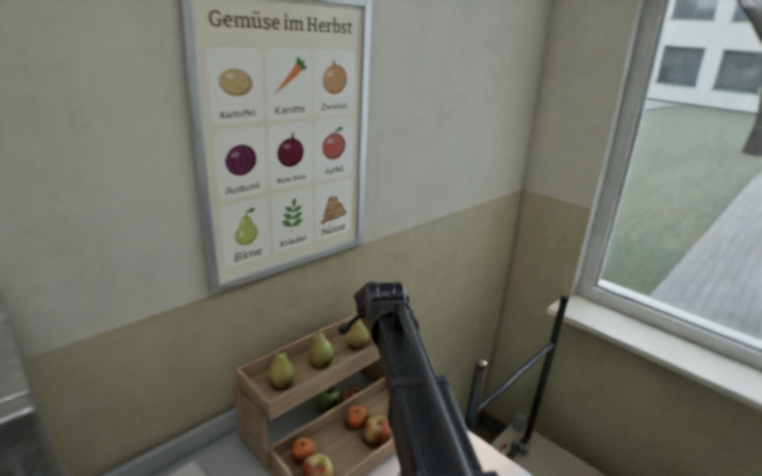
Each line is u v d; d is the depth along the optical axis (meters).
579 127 1.644
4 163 0.656
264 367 1.096
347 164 1.150
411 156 1.318
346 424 1.163
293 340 1.221
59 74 0.670
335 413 1.160
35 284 0.738
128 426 0.948
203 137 0.854
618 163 1.629
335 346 1.207
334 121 1.076
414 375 0.618
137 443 0.977
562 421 2.017
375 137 1.192
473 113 1.464
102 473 0.937
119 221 0.806
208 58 0.821
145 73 0.757
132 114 0.764
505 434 1.911
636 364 1.702
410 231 1.430
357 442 1.110
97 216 0.776
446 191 1.498
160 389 0.977
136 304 0.878
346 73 1.054
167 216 0.867
